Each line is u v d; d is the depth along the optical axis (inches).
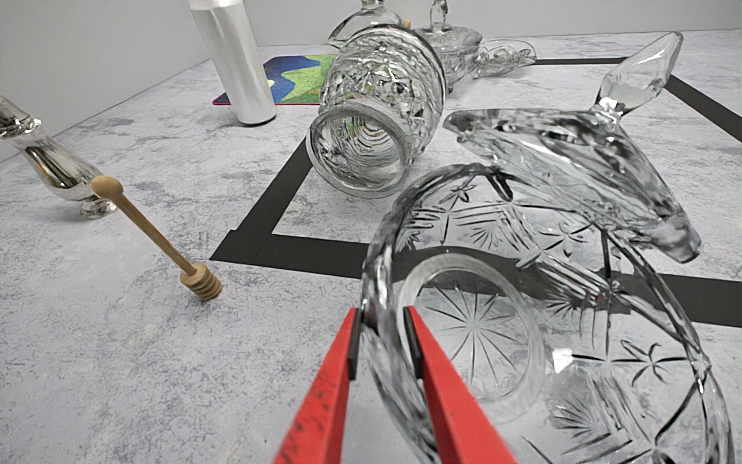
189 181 12.66
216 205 11.25
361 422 5.73
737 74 16.27
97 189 5.02
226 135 15.74
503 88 17.46
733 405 5.46
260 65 14.57
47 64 16.85
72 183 10.03
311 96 18.80
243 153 14.12
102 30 19.41
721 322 6.57
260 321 7.50
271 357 6.80
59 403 6.43
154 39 23.08
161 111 19.19
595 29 24.16
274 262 8.90
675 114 13.57
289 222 10.20
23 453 5.80
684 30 23.03
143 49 22.30
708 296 7.03
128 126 17.76
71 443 5.86
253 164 13.28
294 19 28.50
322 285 8.16
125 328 7.66
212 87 22.07
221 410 6.08
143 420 6.06
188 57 26.48
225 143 15.05
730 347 6.19
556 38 24.40
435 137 13.78
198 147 14.96
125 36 20.90
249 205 11.09
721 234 8.36
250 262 8.98
